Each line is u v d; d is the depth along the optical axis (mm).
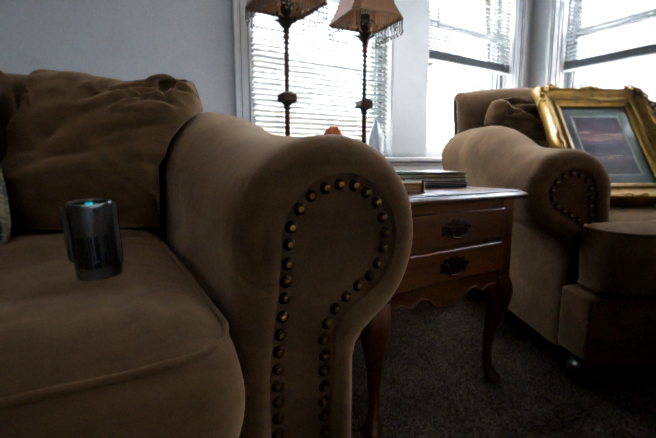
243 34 1417
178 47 1323
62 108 776
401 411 901
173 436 312
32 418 271
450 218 828
